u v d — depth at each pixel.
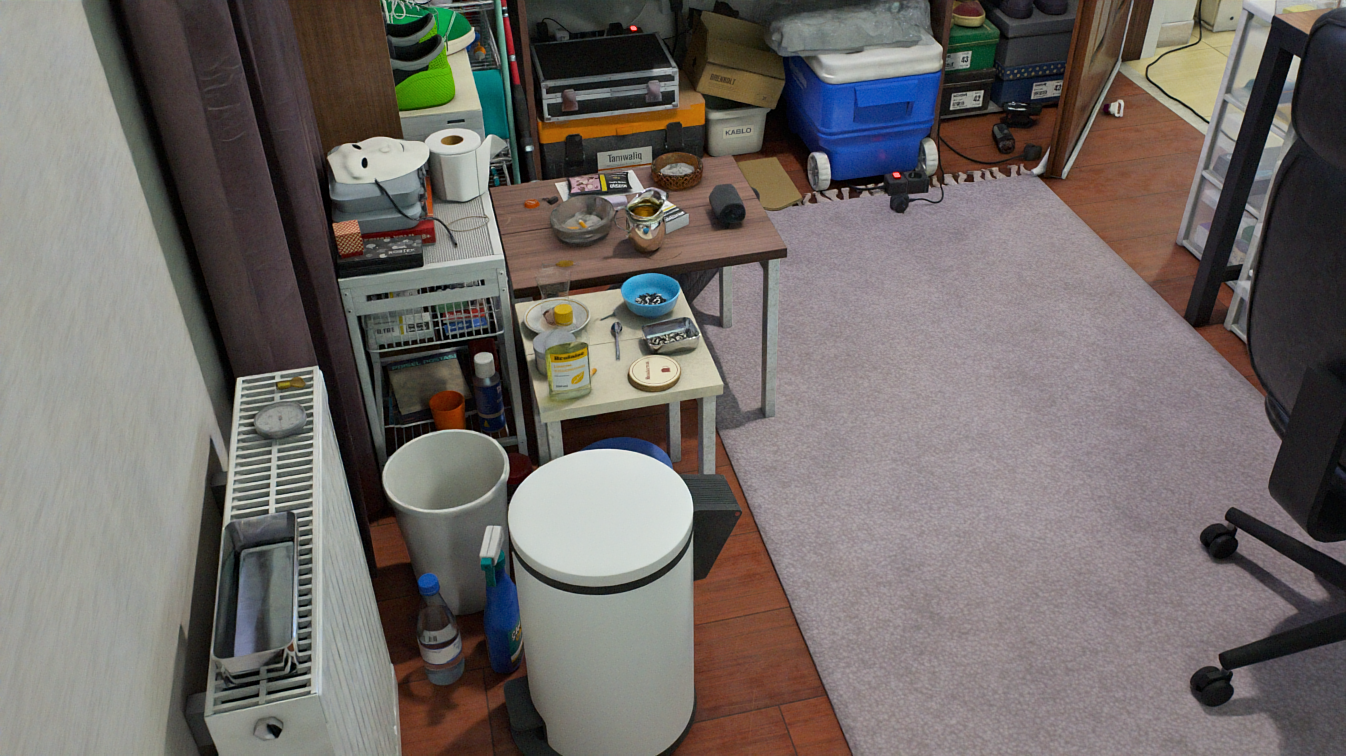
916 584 2.116
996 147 3.462
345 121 2.200
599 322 2.086
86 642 0.914
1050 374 2.594
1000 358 2.642
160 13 1.251
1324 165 1.504
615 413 2.519
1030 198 3.208
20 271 0.898
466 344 2.601
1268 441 2.409
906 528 2.227
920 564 2.154
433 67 2.235
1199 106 3.649
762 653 2.006
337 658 1.220
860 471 2.354
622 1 3.511
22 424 0.853
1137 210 3.160
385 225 2.029
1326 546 2.179
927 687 1.939
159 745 1.058
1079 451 2.392
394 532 2.248
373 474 2.207
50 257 0.971
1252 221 2.961
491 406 2.247
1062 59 3.557
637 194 2.411
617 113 3.153
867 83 3.091
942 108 3.558
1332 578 1.974
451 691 1.955
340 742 1.152
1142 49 3.914
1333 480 1.691
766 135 3.548
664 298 2.121
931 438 2.430
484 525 1.966
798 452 2.401
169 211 1.426
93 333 1.051
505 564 2.085
